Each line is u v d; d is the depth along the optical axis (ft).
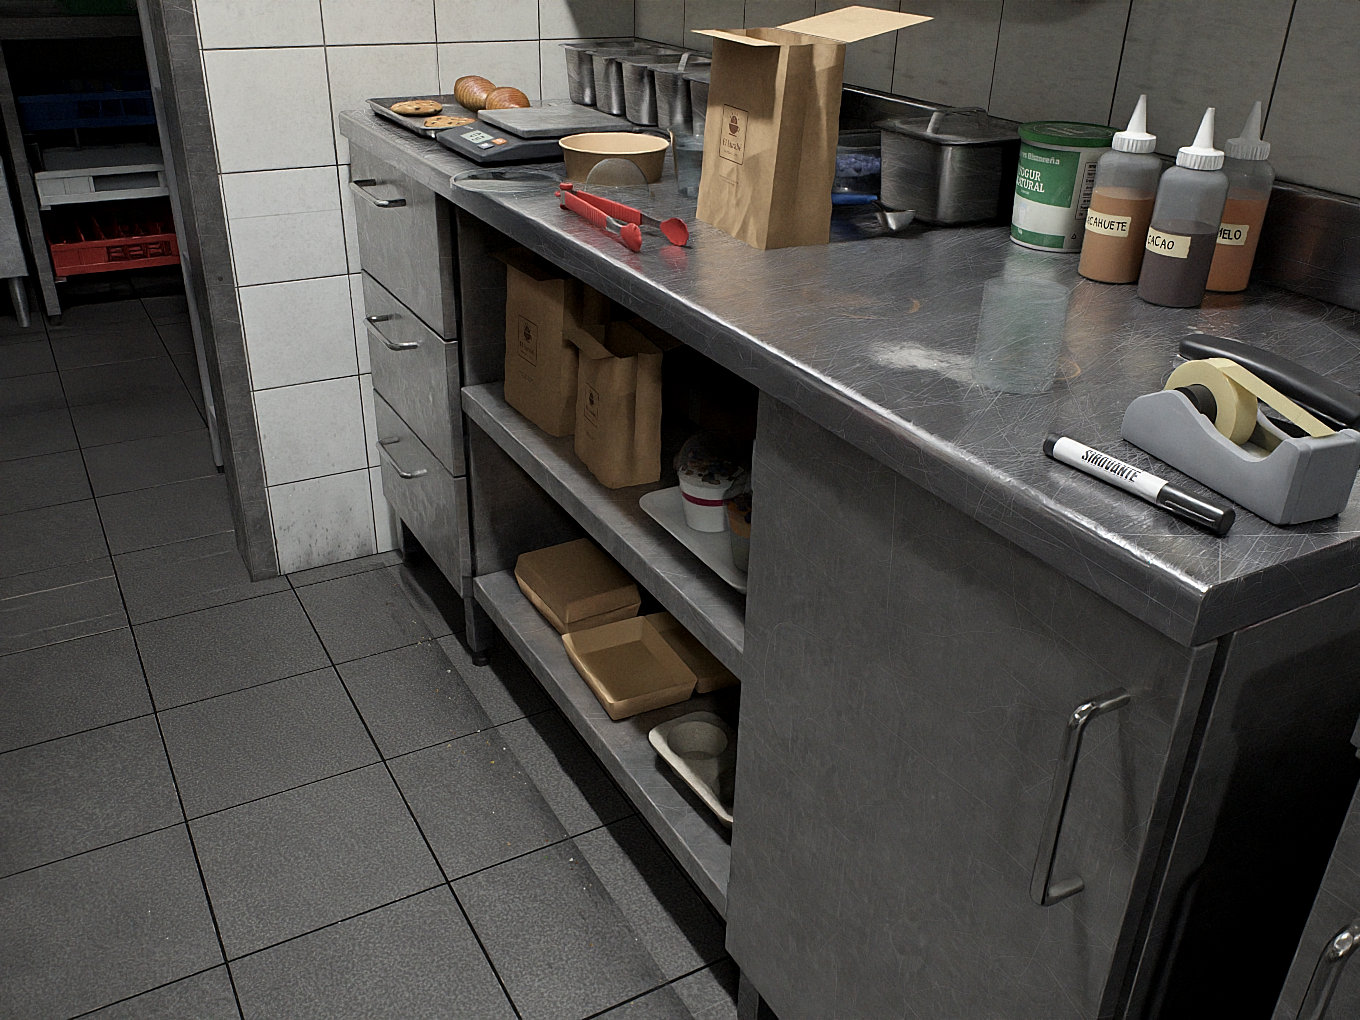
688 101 6.133
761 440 3.527
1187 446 2.624
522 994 4.932
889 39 5.502
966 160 4.522
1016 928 2.950
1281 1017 2.292
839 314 3.623
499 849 5.679
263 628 7.317
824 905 3.779
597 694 5.619
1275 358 2.805
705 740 5.313
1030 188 4.309
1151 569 2.299
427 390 6.451
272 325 7.172
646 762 5.265
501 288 6.031
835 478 3.232
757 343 3.387
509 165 5.485
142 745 6.293
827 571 3.362
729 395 5.703
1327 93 3.780
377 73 6.873
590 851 5.683
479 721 6.553
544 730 6.496
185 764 6.167
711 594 4.360
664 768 5.231
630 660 5.960
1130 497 2.542
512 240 5.953
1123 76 4.432
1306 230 3.872
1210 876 2.728
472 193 5.107
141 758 6.199
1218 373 2.594
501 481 6.504
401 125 6.297
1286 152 3.939
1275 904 2.991
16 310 12.067
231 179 6.717
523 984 4.978
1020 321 3.609
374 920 5.266
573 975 5.026
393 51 6.867
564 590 6.106
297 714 6.564
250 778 6.083
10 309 12.621
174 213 8.293
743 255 4.198
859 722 3.380
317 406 7.524
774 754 3.862
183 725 6.452
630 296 3.996
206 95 6.477
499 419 5.761
